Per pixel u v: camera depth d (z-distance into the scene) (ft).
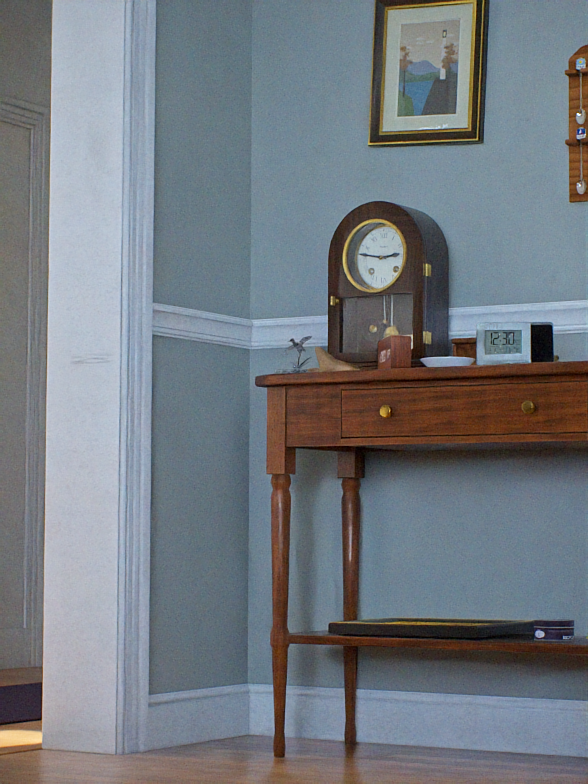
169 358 13.657
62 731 13.196
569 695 13.097
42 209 21.616
